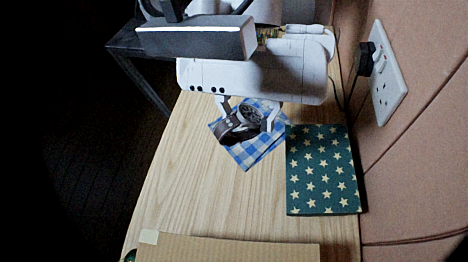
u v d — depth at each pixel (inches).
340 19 25.81
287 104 21.84
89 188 46.56
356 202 12.89
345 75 22.46
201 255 10.57
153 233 11.30
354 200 12.98
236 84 10.22
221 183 17.39
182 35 5.62
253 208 16.03
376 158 13.18
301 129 16.40
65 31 75.82
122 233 40.23
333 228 14.72
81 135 56.52
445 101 6.80
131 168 49.66
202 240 11.05
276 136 19.36
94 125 58.48
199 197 16.77
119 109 61.59
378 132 12.94
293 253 10.42
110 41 32.21
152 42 6.07
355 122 18.16
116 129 57.12
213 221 15.58
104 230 40.43
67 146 54.35
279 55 9.39
